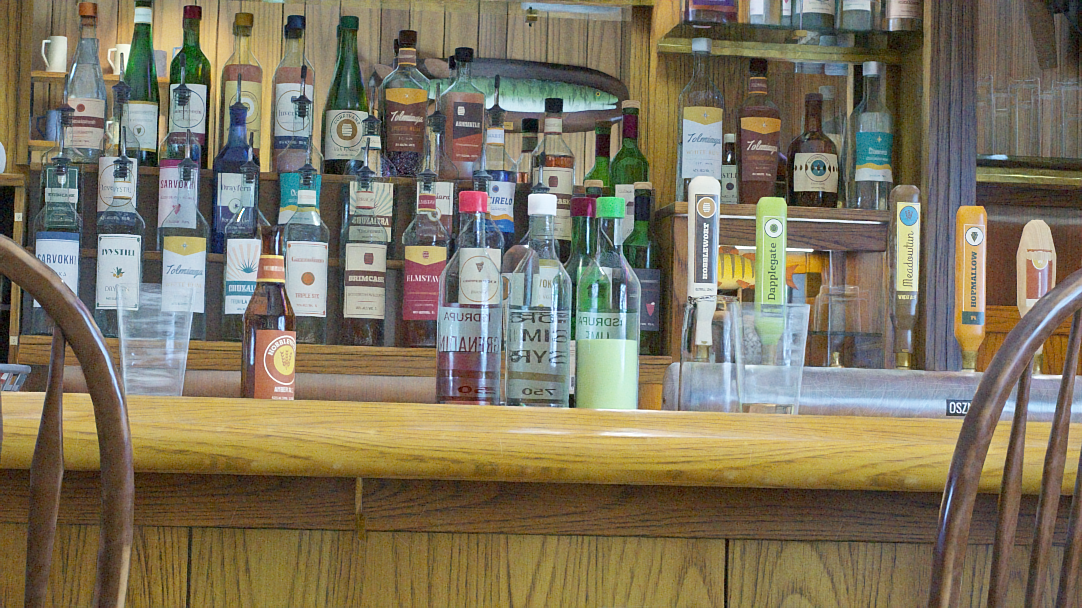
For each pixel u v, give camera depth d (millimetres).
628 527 3009
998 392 2114
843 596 3051
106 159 4651
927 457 2799
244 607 2945
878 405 3448
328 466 2709
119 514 2131
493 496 2988
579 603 3003
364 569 2968
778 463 2773
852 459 2786
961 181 4775
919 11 4863
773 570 3040
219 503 2940
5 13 4815
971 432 2112
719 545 3032
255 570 2949
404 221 4806
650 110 4990
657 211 4868
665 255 4780
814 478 2787
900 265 3612
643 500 3014
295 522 2951
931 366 4749
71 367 5070
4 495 2904
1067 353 2172
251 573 2948
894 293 3613
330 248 4782
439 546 2983
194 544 2941
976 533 3072
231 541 2947
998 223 5374
